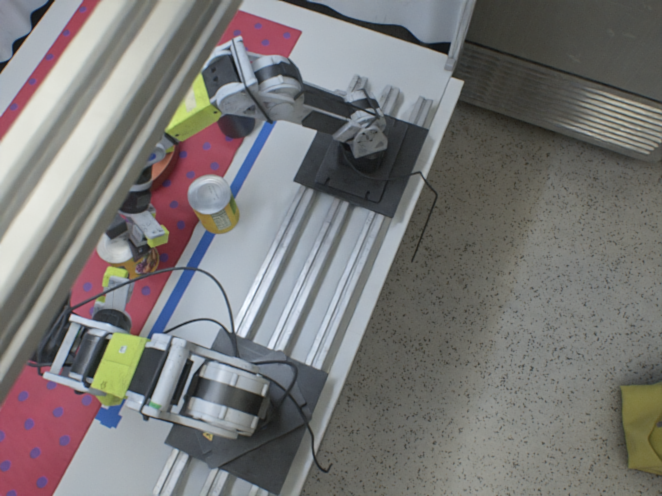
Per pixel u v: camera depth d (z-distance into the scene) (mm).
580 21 1381
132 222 880
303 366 924
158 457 911
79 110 119
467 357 1689
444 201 1869
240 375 566
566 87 1621
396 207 1022
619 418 1624
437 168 1912
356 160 1009
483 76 1720
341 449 1602
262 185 1080
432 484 1568
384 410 1638
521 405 1639
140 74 117
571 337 1707
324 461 1591
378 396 1652
